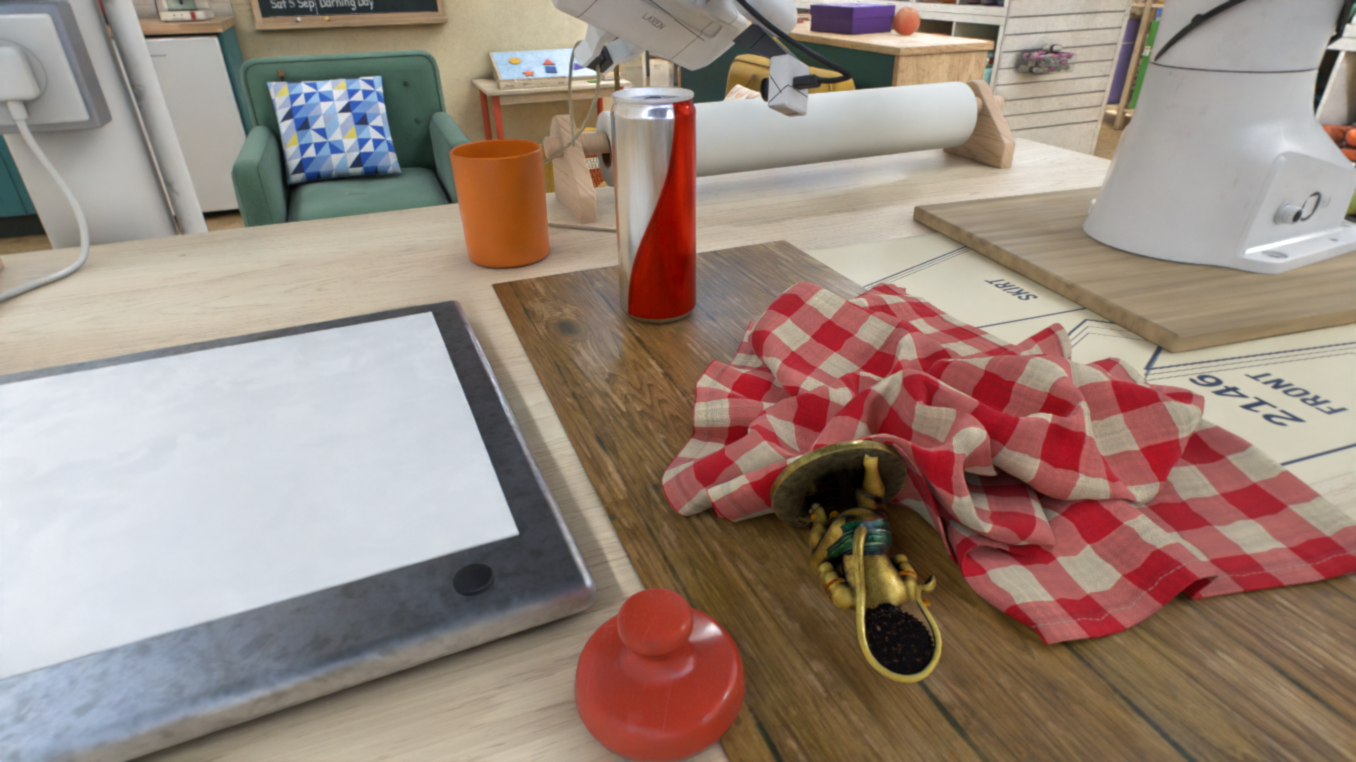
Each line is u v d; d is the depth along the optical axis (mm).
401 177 2875
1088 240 657
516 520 329
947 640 293
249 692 256
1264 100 554
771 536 347
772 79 549
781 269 645
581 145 778
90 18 696
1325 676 276
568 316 567
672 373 486
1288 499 350
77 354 526
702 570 328
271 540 319
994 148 942
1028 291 597
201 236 754
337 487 351
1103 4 3779
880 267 648
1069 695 270
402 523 327
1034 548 322
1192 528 344
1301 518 340
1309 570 319
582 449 411
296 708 272
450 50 4512
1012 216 722
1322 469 387
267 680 259
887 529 303
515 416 445
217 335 550
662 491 378
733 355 506
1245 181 571
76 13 682
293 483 354
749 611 307
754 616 305
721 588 319
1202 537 339
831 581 292
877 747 254
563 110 4909
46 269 677
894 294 575
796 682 277
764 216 783
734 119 813
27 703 251
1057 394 355
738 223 764
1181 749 251
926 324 539
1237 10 537
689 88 3373
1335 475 382
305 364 460
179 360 467
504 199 628
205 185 3833
